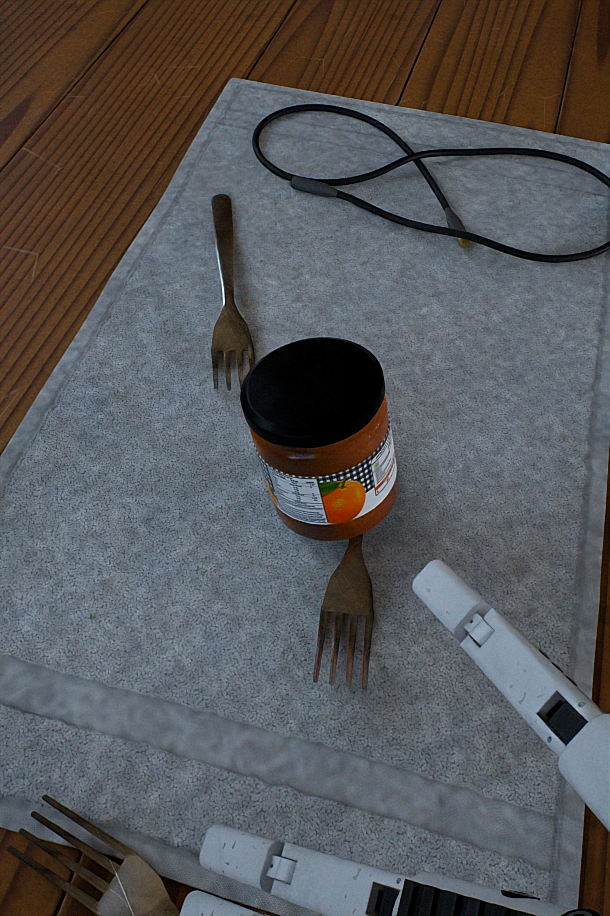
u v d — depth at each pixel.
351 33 0.741
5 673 0.383
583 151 0.642
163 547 0.425
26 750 0.363
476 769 0.364
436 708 0.379
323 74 0.700
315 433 0.361
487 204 0.600
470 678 0.388
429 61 0.718
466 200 0.602
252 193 0.597
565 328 0.528
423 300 0.539
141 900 0.324
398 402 0.487
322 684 0.385
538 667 0.220
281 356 0.396
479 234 0.580
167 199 0.590
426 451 0.467
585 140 0.651
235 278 0.544
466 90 0.692
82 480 0.448
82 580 0.413
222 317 0.509
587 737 0.195
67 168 0.612
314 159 0.623
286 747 0.368
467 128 0.656
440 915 0.189
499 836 0.348
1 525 0.430
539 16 0.771
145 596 0.409
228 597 0.410
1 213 0.580
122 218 0.581
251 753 0.366
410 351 0.512
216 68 0.700
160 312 0.524
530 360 0.510
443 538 0.433
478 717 0.377
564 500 0.450
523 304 0.540
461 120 0.662
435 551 0.427
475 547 0.430
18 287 0.537
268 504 0.442
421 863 0.341
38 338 0.511
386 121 0.657
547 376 0.503
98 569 0.416
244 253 0.558
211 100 0.671
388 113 0.664
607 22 0.768
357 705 0.379
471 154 0.631
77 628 0.398
